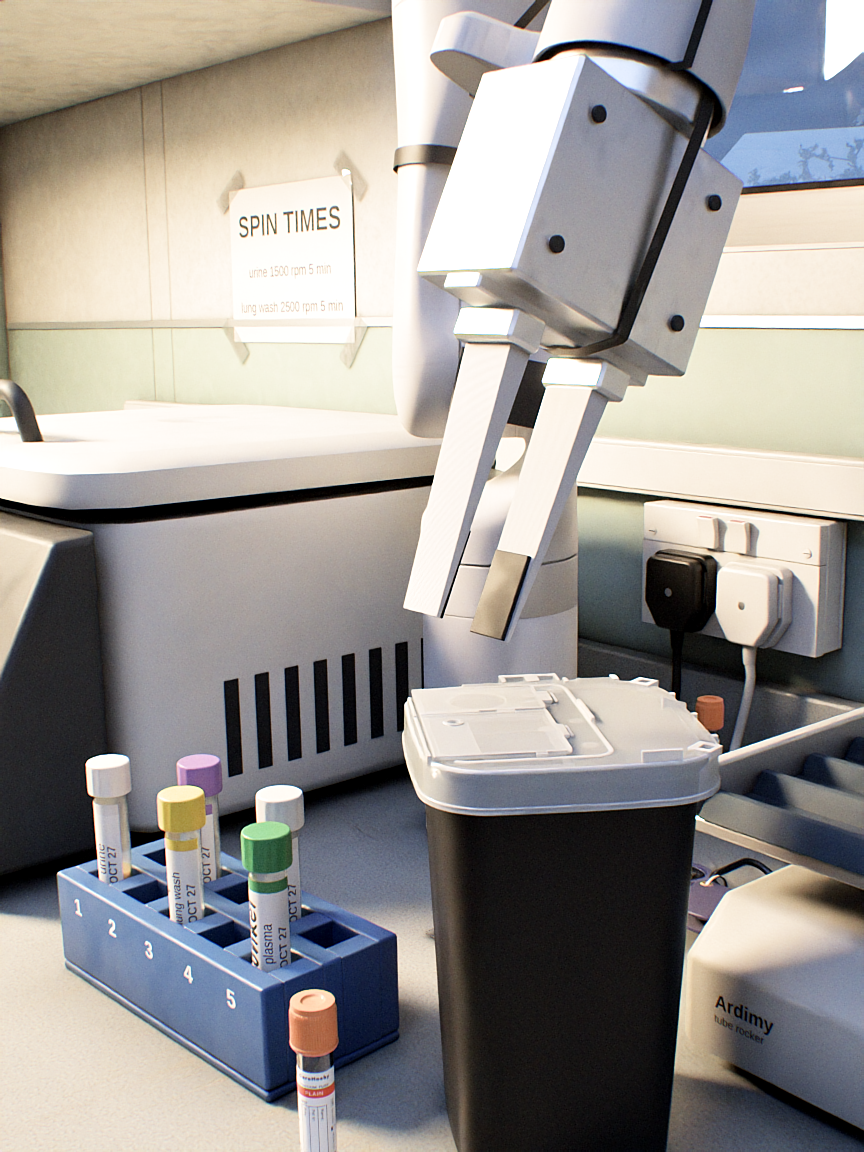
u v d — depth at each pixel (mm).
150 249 1492
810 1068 523
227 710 818
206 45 1238
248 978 550
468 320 480
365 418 989
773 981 536
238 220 1350
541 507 497
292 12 1107
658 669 994
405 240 749
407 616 900
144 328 1525
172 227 1451
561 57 481
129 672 782
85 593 751
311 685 857
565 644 791
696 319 502
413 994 640
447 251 473
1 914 731
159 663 787
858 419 859
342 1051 576
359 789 917
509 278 453
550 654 783
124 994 627
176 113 1413
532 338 468
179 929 595
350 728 882
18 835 745
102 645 781
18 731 736
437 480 483
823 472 864
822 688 910
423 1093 558
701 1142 519
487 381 473
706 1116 536
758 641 880
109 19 1112
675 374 503
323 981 563
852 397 860
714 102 481
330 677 866
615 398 499
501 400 469
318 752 868
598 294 469
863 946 525
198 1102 553
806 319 875
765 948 549
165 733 796
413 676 911
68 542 741
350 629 871
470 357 482
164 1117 542
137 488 760
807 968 532
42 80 1394
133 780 796
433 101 728
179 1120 540
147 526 771
